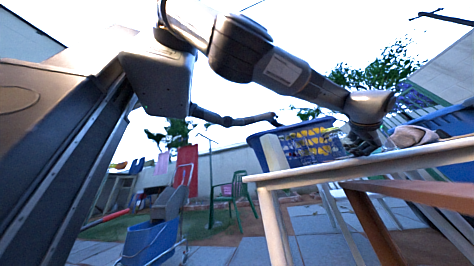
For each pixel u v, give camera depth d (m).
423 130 0.387
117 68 0.276
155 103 0.360
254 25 0.120
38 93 0.150
